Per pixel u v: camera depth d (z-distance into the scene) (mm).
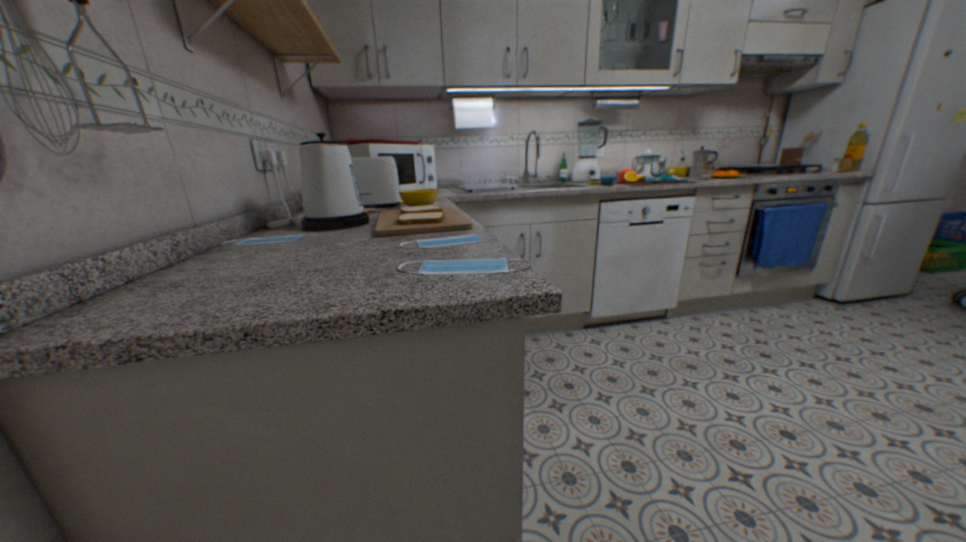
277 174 1125
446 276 457
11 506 346
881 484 1058
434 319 371
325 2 1538
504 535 526
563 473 1140
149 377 355
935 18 1743
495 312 382
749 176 1978
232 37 903
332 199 836
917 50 1812
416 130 2070
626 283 1982
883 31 1931
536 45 1746
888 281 2250
